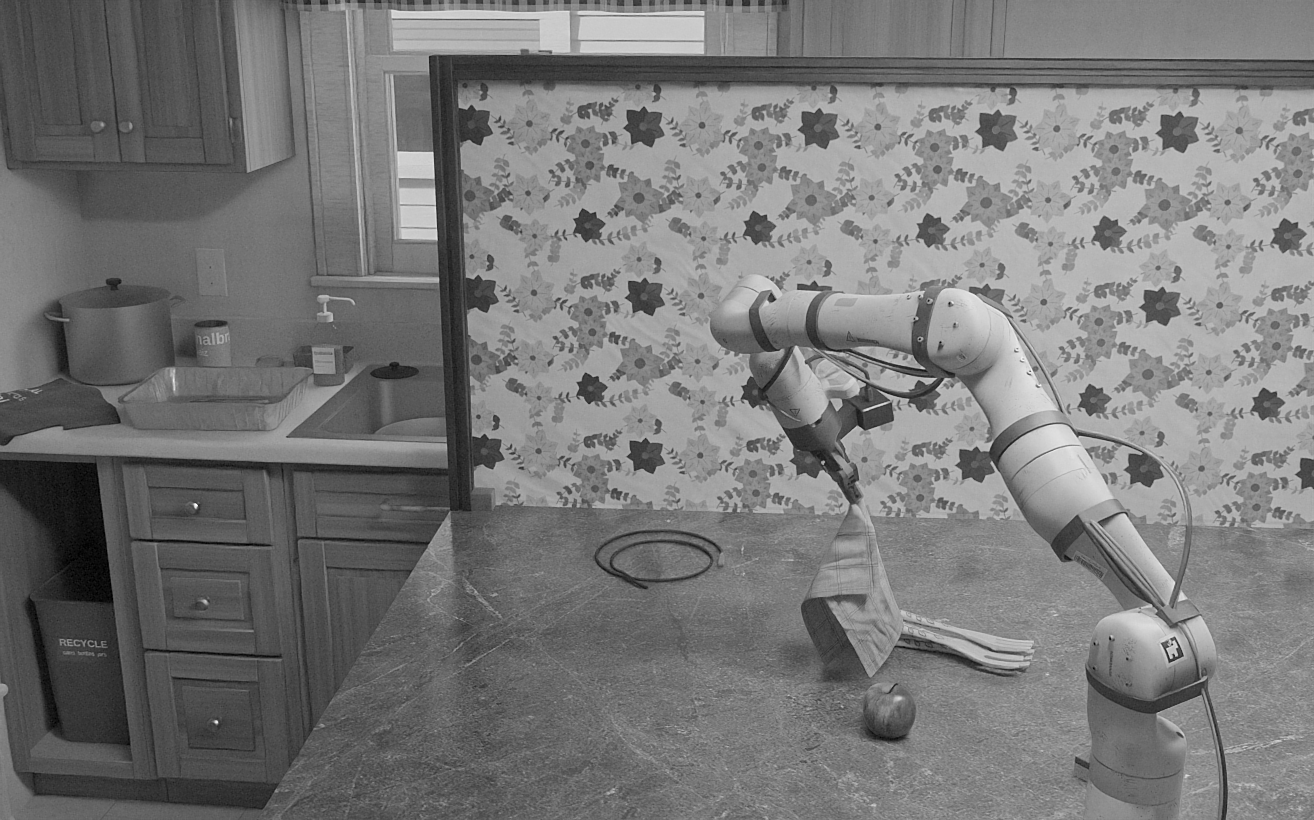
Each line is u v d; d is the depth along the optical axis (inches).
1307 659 85.82
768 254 102.65
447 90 99.53
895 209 101.05
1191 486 105.14
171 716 124.81
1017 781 73.13
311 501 117.54
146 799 131.79
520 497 109.44
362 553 118.37
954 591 94.93
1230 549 101.67
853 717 79.25
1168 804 58.01
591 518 107.15
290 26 130.42
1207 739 77.06
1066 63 95.87
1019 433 61.97
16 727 127.77
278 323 137.81
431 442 115.32
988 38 112.58
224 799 130.89
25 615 128.91
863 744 76.54
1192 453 104.43
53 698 134.07
